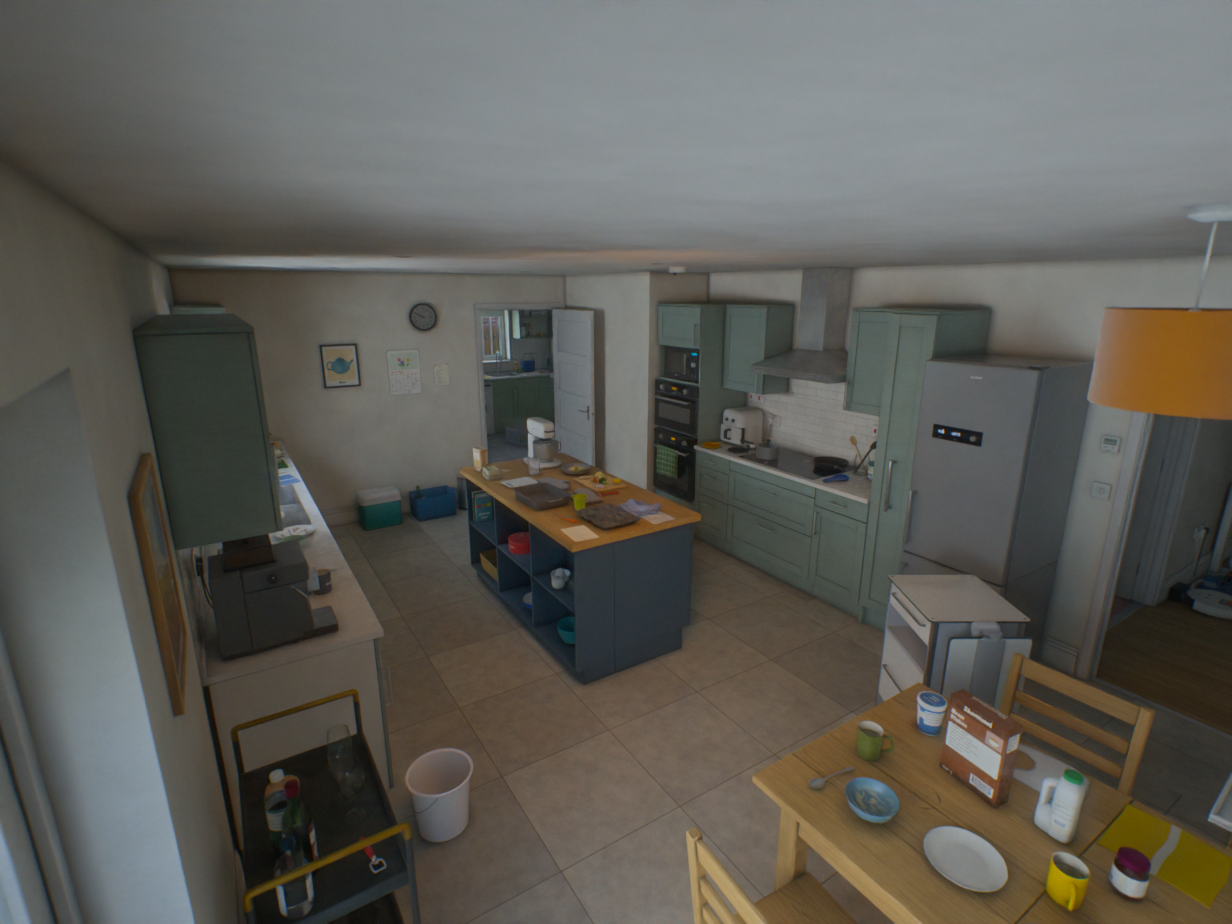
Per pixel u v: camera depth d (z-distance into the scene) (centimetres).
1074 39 42.0
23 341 76.0
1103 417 347.4
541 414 1039.4
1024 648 260.6
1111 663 389.1
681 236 196.1
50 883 108.3
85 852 114.0
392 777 270.1
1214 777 298.0
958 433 347.8
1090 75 49.0
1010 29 40.4
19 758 102.1
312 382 577.3
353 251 274.2
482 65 47.0
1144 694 359.2
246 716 231.8
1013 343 380.9
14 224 80.6
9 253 76.3
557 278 687.3
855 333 435.6
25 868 101.7
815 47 43.4
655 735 325.8
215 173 90.7
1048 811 176.8
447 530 603.2
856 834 177.2
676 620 396.9
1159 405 124.0
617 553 359.0
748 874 248.3
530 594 436.3
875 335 423.5
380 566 524.5
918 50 44.0
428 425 644.9
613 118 61.4
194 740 176.2
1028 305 371.1
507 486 438.2
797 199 116.1
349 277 575.1
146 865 120.1
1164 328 121.5
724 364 551.3
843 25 39.8
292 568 236.5
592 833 267.0
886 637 315.7
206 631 251.8
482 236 196.8
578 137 69.1
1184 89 52.4
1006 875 162.9
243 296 533.9
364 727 258.0
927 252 277.3
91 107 57.9
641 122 62.9
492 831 267.9
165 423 199.1
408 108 58.1
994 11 37.8
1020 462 323.0
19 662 102.9
